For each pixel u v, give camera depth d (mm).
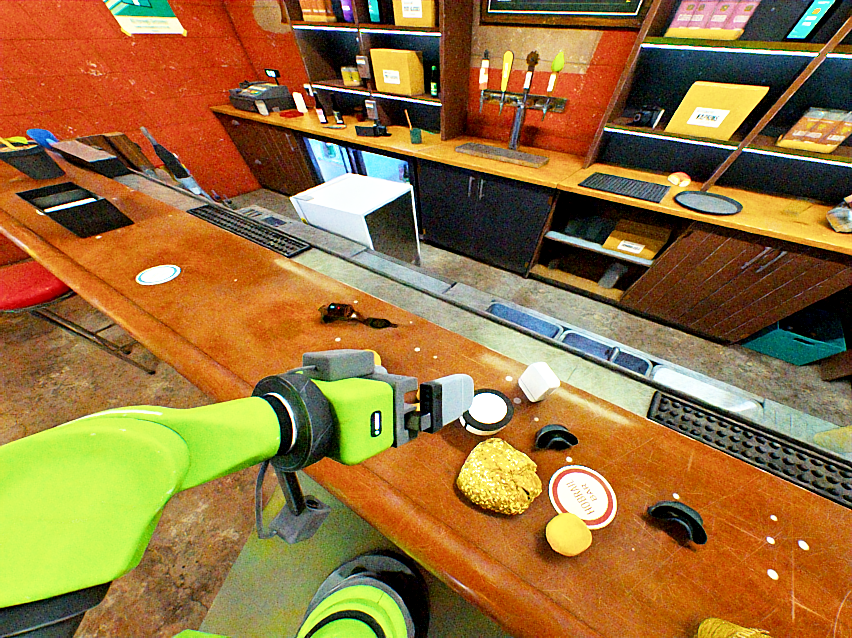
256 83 2546
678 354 1830
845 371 1624
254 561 482
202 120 2690
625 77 1340
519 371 558
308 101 2722
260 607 445
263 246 863
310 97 2674
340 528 516
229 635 424
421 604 422
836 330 1717
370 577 406
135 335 580
